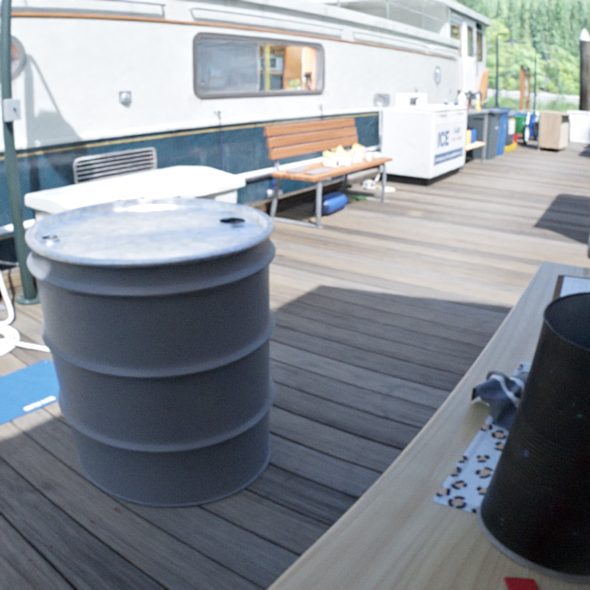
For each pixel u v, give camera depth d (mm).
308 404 1870
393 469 400
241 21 4518
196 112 4295
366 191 5640
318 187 4181
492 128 7894
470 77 10391
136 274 1108
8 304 2504
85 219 1521
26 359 2135
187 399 1217
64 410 1366
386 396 1902
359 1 9032
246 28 4566
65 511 1247
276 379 2055
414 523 330
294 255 3595
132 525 1216
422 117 5696
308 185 5777
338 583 277
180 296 1139
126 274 1107
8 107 2438
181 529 1213
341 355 2242
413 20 9440
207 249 1252
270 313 1477
